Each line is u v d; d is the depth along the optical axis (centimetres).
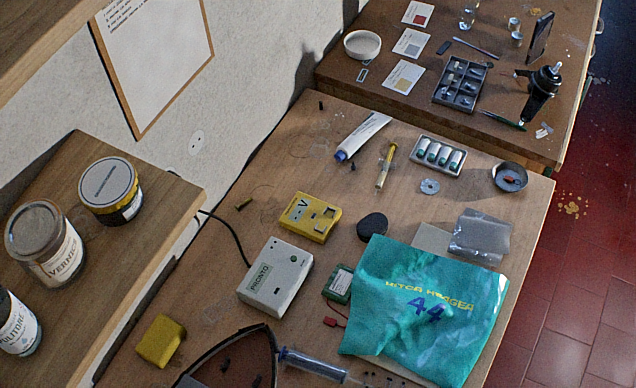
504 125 122.1
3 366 49.4
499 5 147.9
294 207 111.4
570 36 140.3
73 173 63.8
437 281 102.5
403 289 100.1
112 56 69.0
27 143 60.7
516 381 167.7
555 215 203.2
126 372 94.0
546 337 175.7
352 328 97.6
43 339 51.4
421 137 122.7
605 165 216.0
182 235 106.0
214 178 109.6
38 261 49.7
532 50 128.9
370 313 98.1
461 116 123.8
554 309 181.3
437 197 114.0
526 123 122.3
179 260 108.4
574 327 176.9
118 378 93.3
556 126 121.6
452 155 119.8
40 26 33.2
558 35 140.5
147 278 57.2
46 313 53.1
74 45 62.1
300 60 125.2
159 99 82.7
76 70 64.3
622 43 261.6
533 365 170.3
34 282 55.3
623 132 226.1
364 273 102.6
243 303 102.0
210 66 93.0
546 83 117.2
